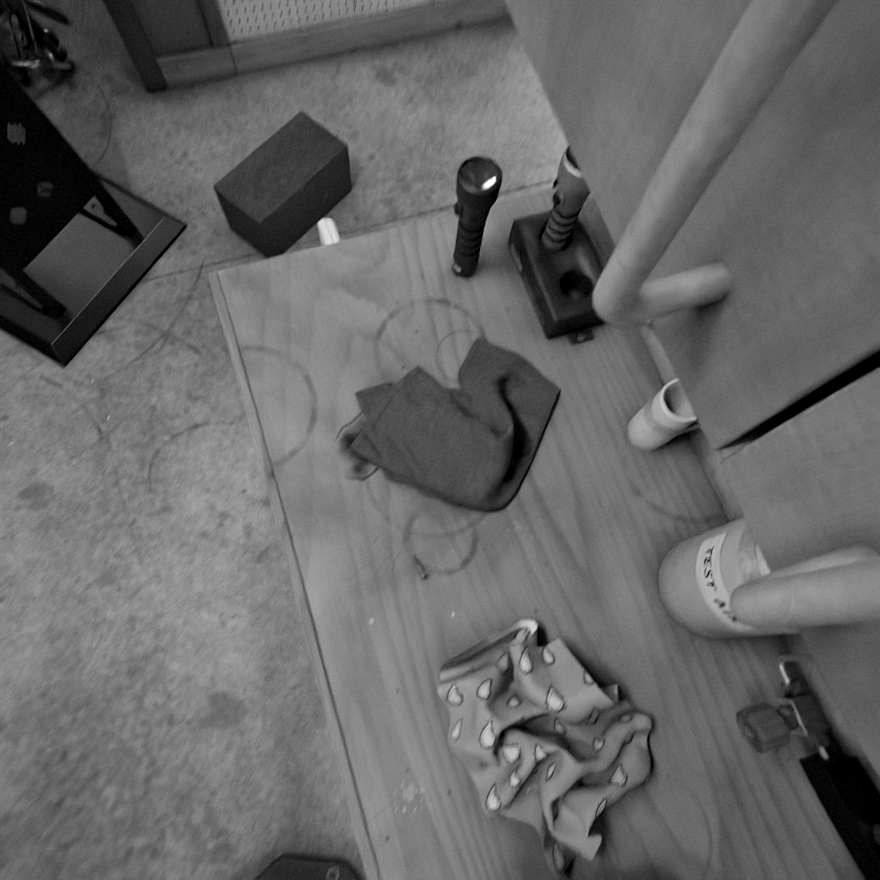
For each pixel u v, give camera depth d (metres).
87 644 1.495
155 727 1.450
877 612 0.102
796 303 0.150
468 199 0.648
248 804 1.413
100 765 1.423
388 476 0.708
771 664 0.670
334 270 0.785
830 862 0.622
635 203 0.203
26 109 1.444
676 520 0.711
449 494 0.685
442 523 0.698
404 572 0.680
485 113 2.003
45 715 1.448
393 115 1.985
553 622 0.672
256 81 1.998
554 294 0.736
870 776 0.566
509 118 2.002
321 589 0.671
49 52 1.919
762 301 0.161
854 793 0.531
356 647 0.656
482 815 0.616
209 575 1.553
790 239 0.147
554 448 0.730
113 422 1.655
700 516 0.714
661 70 0.174
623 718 0.624
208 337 1.738
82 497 1.595
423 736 0.634
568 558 0.693
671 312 0.172
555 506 0.709
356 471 0.710
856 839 0.531
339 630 0.660
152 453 1.636
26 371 1.685
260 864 1.381
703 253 0.178
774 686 0.664
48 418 1.650
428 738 0.634
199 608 1.529
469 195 0.642
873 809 0.529
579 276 0.756
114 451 1.633
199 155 1.909
